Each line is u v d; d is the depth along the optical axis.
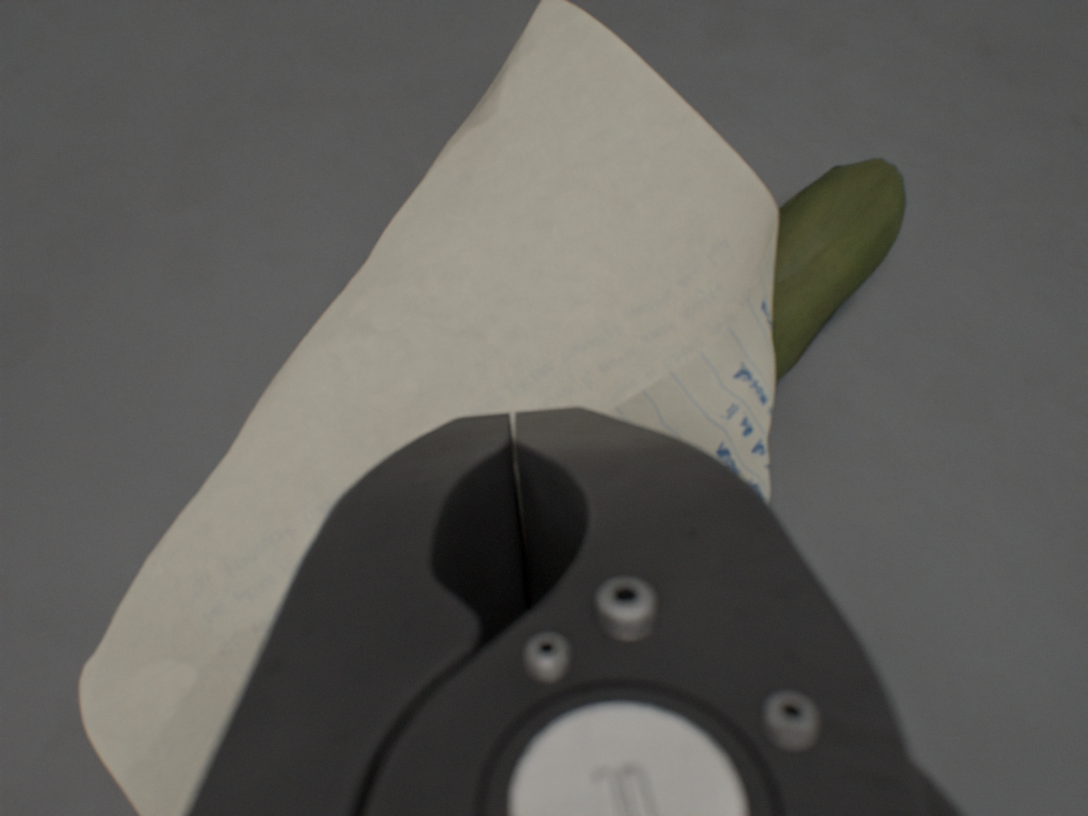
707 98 0.273
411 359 0.183
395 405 0.180
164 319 0.236
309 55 0.291
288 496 0.174
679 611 0.075
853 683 0.064
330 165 0.264
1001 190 0.249
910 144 0.260
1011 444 0.208
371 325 0.188
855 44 0.284
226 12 0.304
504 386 0.180
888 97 0.271
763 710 0.062
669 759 0.058
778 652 0.068
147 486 0.210
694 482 0.099
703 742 0.059
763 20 0.292
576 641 0.072
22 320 0.237
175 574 0.169
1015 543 0.195
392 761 0.061
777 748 0.059
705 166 0.186
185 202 0.258
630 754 0.059
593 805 0.055
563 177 0.198
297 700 0.068
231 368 0.227
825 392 0.217
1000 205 0.246
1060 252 0.237
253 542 0.171
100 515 0.206
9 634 0.192
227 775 0.061
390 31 0.296
